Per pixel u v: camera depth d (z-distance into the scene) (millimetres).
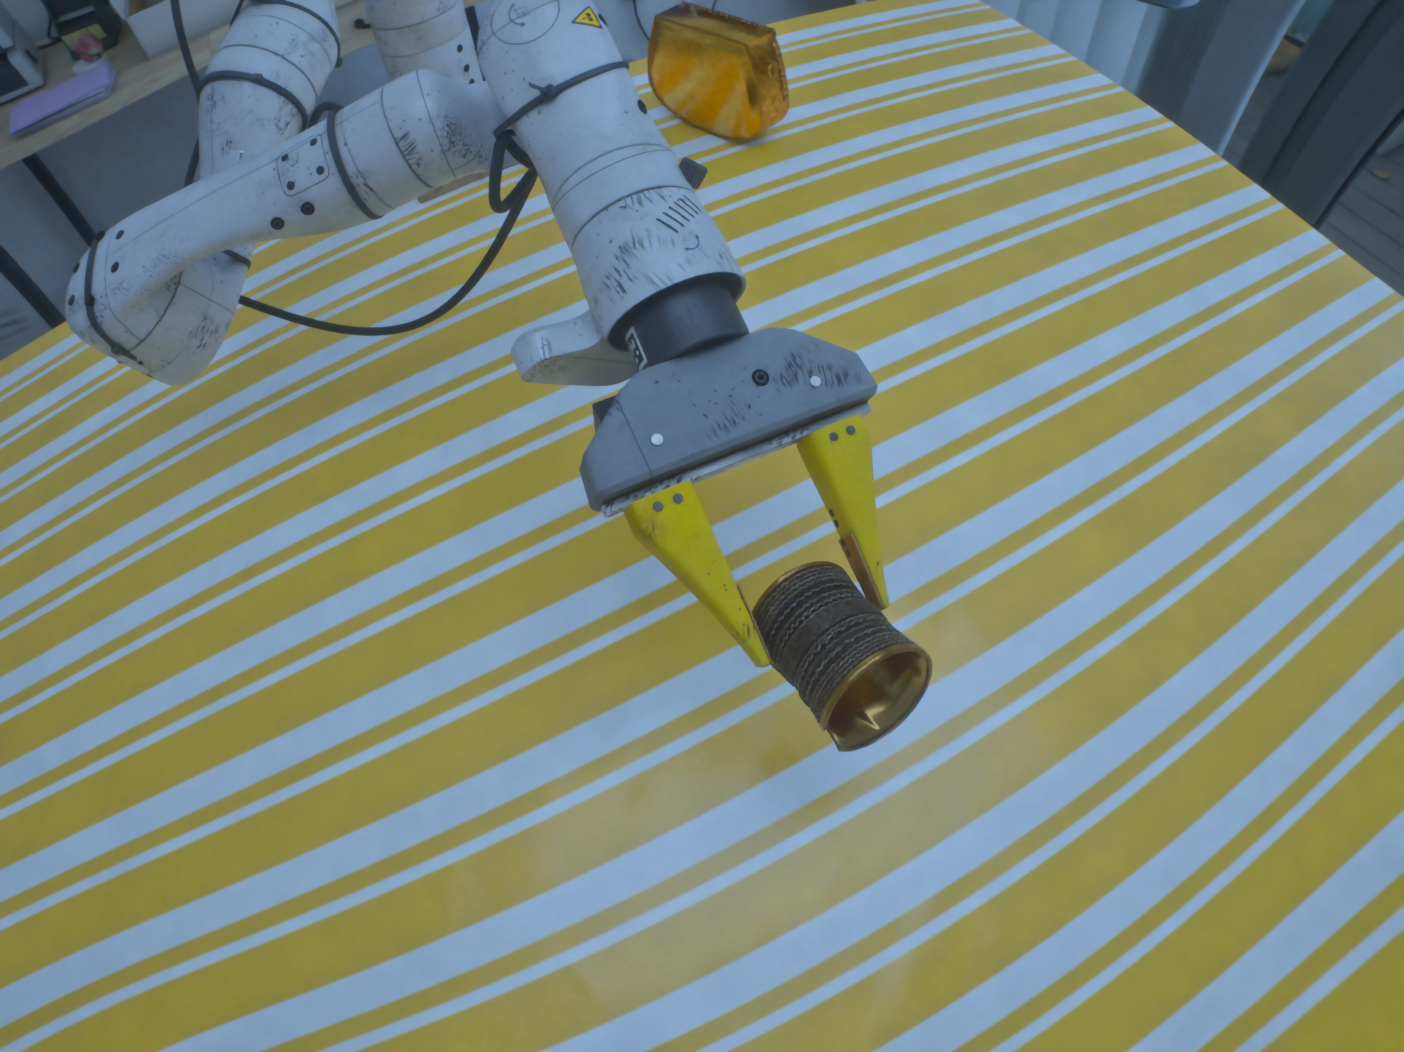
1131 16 1364
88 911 420
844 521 363
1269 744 420
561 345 370
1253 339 588
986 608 489
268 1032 382
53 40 1305
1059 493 527
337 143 382
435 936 412
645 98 820
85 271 402
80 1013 387
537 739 470
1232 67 1219
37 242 1630
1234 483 518
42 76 1173
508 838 440
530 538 542
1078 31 1504
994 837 417
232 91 453
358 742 476
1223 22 1161
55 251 1676
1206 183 701
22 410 675
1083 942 380
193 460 609
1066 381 576
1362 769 403
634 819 442
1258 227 663
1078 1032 354
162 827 450
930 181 710
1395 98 1105
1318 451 525
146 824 451
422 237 724
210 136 467
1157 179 704
